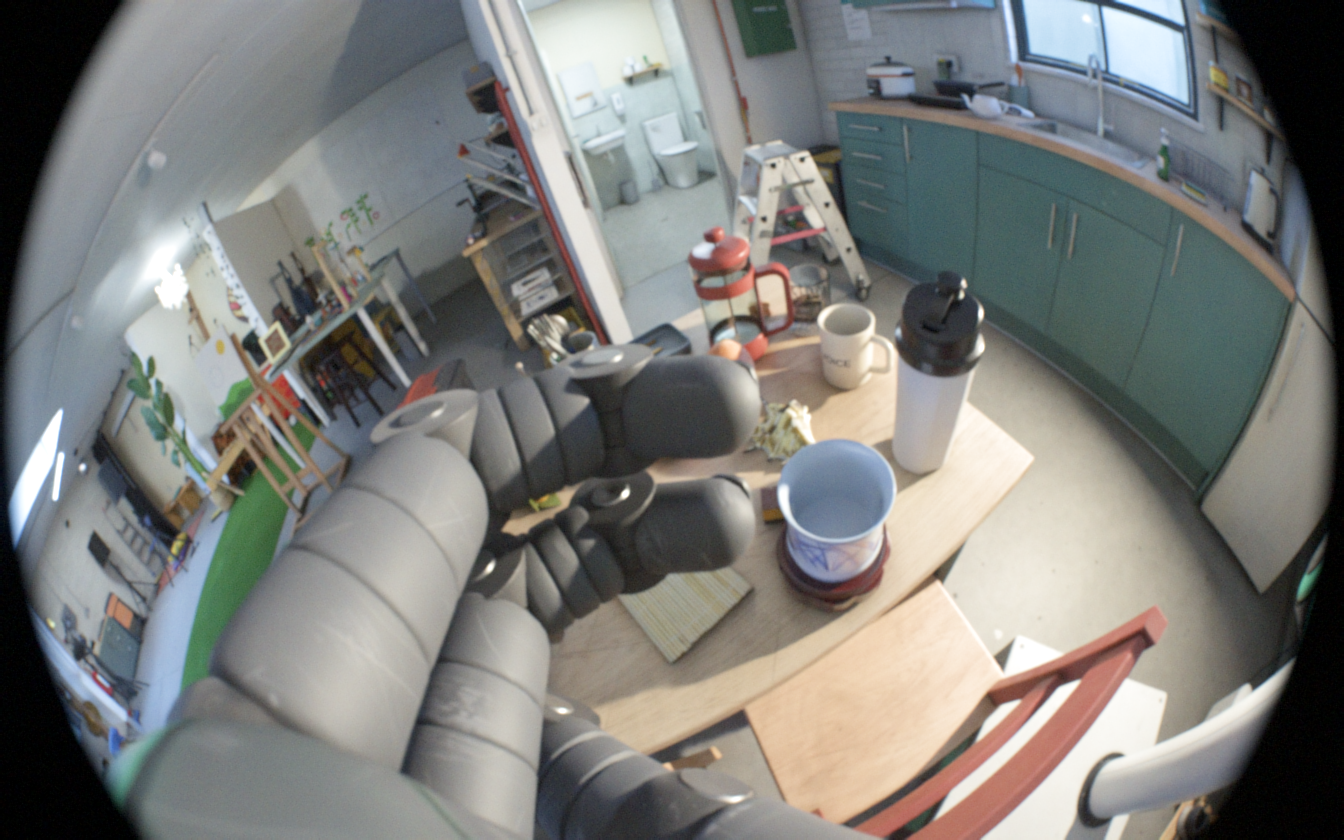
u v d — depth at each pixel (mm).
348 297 2428
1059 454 1031
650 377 74
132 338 1632
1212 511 464
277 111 1650
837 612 373
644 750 327
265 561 1954
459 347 3124
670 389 72
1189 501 601
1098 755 285
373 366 2811
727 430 71
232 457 2831
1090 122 831
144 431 2677
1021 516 969
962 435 459
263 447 1990
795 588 383
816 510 414
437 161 3629
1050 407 1164
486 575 69
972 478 414
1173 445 707
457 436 61
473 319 3478
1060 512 907
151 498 3038
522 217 2219
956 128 1176
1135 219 620
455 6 2081
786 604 397
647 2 3451
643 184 4710
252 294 2395
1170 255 527
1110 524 780
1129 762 186
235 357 1574
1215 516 446
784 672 348
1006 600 832
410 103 3145
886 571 383
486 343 2977
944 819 176
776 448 536
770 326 678
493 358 2746
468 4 1507
